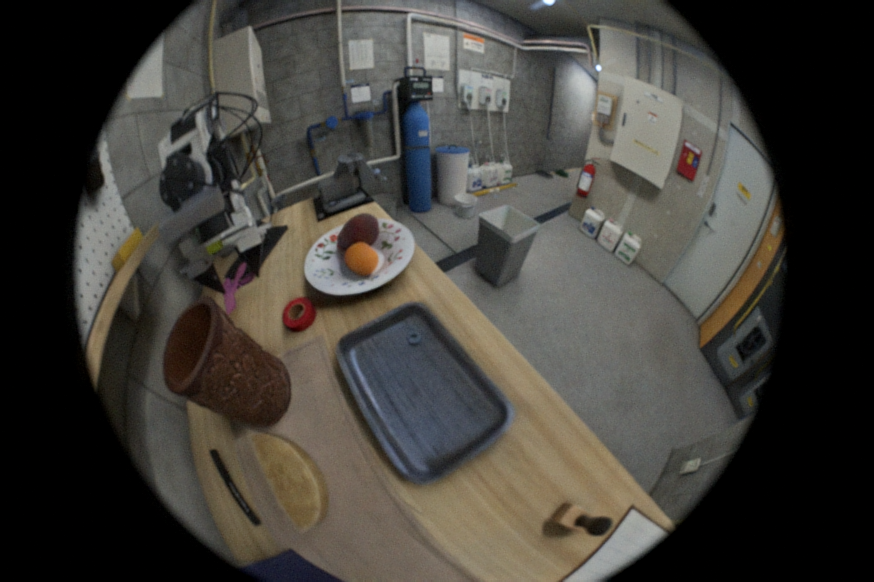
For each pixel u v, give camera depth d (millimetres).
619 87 872
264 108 703
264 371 172
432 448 172
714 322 565
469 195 2099
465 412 202
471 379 228
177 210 95
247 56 327
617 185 1491
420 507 119
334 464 149
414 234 1911
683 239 949
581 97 2628
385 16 834
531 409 197
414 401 214
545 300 1327
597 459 123
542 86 2101
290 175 1436
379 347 266
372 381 231
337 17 644
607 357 950
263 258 404
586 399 798
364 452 166
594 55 874
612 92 975
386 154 1837
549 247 1749
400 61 1246
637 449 443
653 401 616
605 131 1312
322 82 1073
